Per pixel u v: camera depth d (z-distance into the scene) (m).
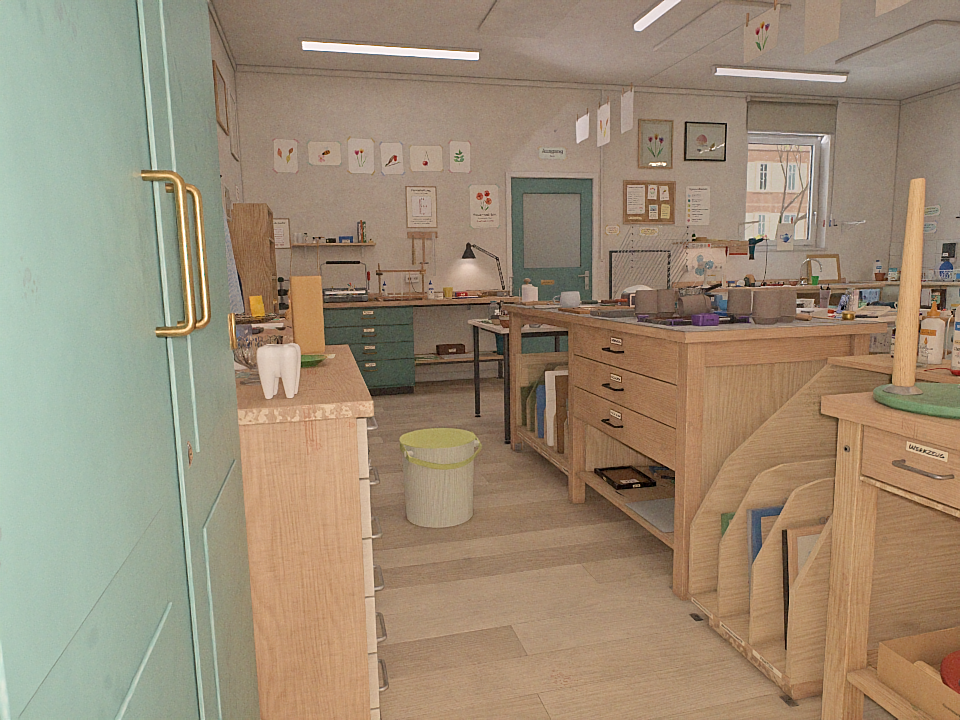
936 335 1.818
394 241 6.262
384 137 6.113
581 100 6.535
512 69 6.020
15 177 0.313
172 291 0.627
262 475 1.138
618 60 5.826
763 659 1.657
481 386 6.156
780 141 7.280
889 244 7.686
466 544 2.570
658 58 5.794
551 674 1.729
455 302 5.755
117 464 0.442
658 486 2.744
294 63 5.723
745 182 7.110
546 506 2.969
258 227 4.404
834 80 6.347
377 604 2.116
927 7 4.770
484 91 6.286
